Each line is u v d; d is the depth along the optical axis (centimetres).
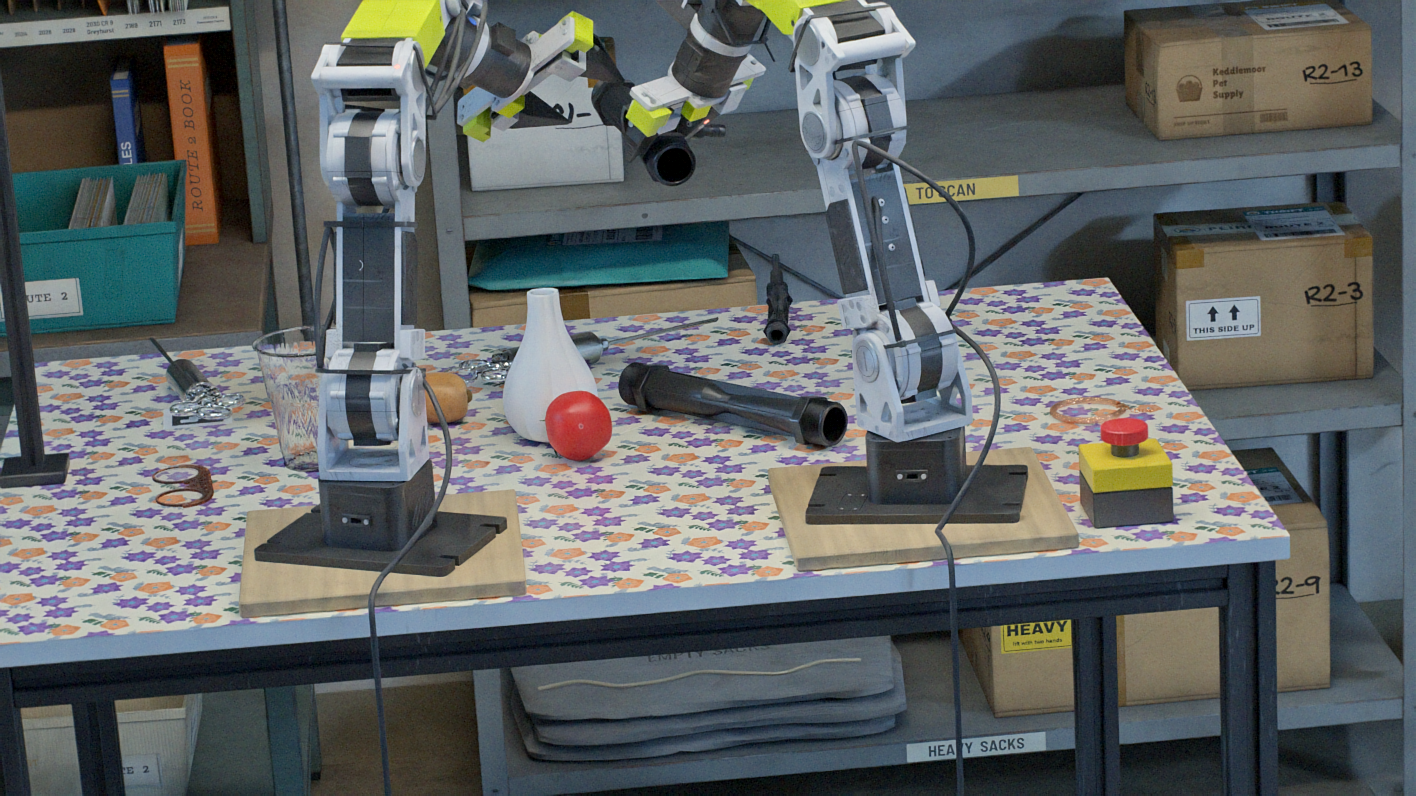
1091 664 398.7
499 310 445.5
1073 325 375.8
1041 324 376.8
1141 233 488.4
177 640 308.7
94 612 313.5
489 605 310.1
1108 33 480.2
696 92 335.4
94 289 419.4
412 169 315.5
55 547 329.8
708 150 459.1
